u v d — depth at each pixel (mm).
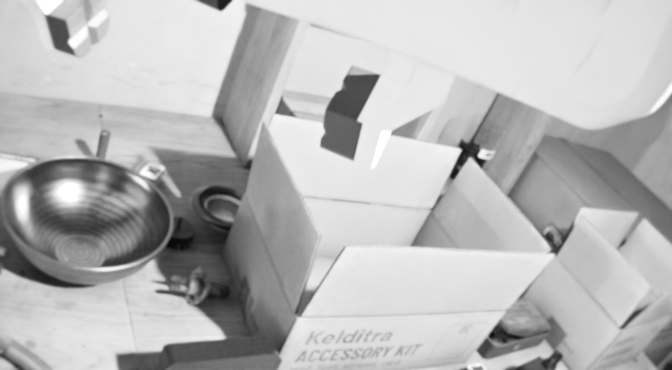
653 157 1583
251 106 998
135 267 598
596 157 1580
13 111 856
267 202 653
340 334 624
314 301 565
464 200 837
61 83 944
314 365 646
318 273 832
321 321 596
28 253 545
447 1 86
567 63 86
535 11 81
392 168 811
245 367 562
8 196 607
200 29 999
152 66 1005
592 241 845
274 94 934
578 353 856
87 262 665
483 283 656
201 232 810
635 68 79
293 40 883
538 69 89
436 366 765
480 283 654
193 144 1002
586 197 1231
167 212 702
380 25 95
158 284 690
